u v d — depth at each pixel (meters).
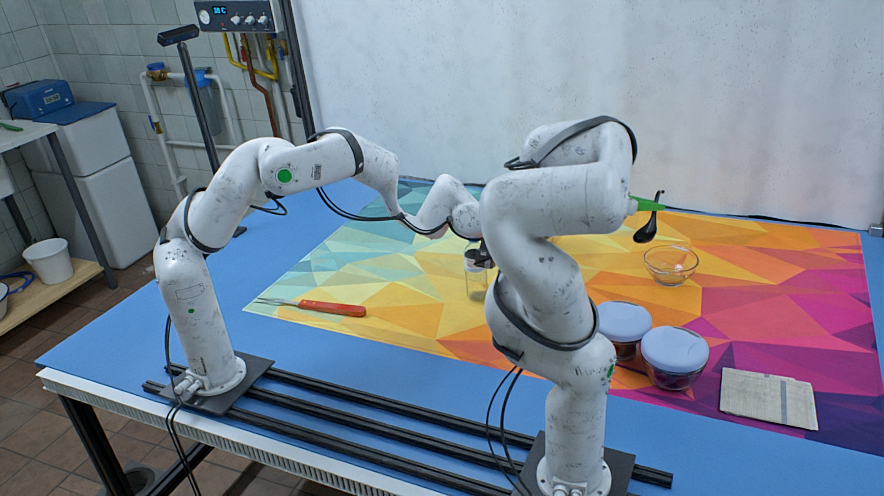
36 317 3.261
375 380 1.424
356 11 2.124
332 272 1.833
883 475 1.109
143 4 3.150
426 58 2.106
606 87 1.911
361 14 2.124
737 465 1.151
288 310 1.686
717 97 1.794
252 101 3.190
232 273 1.874
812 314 1.500
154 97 3.429
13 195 3.465
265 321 1.652
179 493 2.225
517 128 2.091
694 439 1.210
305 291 1.758
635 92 1.883
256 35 2.864
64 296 3.416
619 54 1.844
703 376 1.352
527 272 0.780
